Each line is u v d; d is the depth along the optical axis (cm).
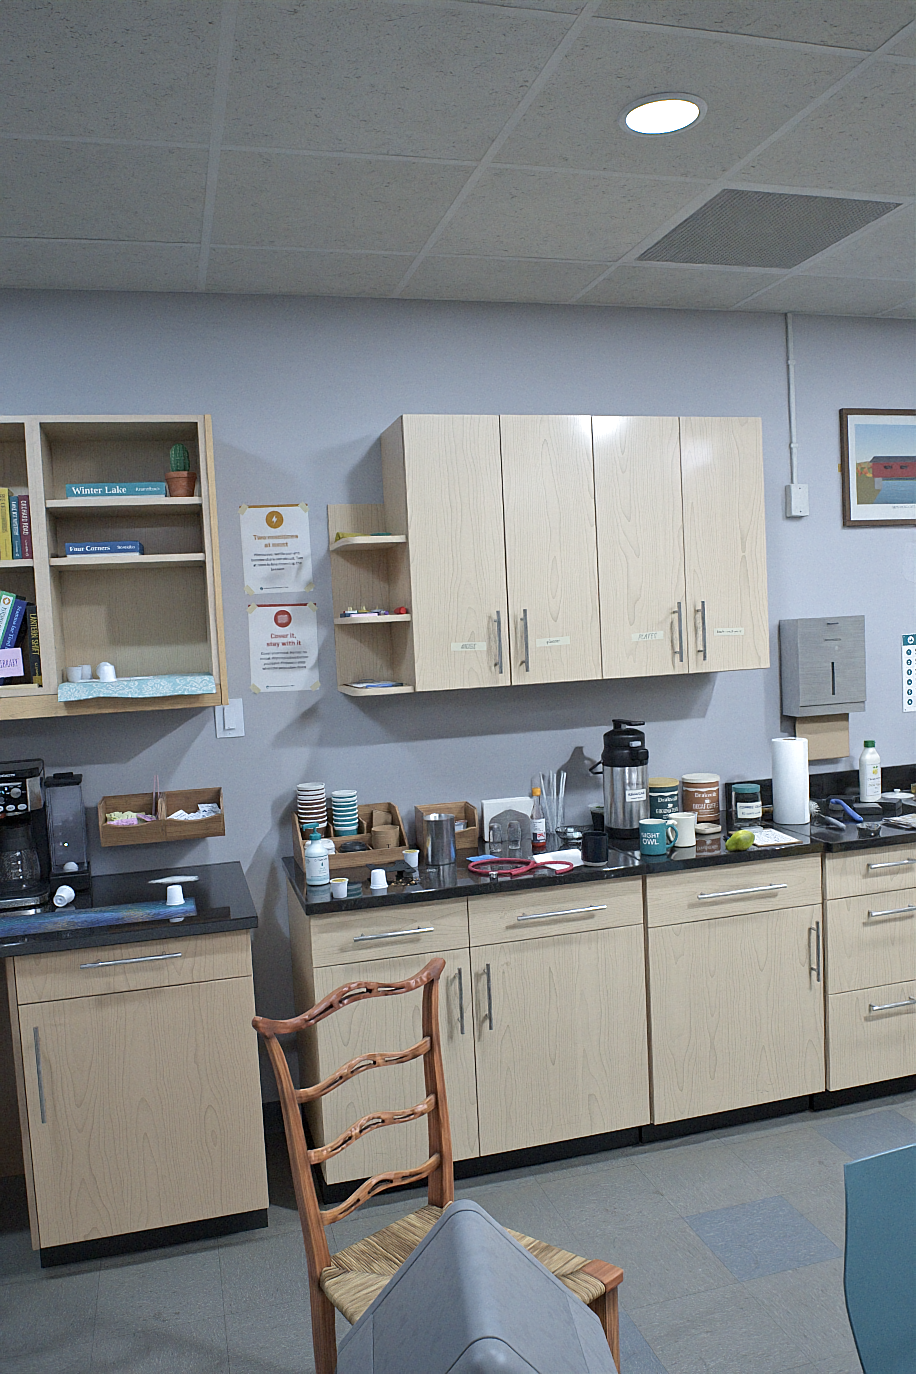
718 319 372.6
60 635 307.6
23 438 306.6
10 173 233.2
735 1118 332.7
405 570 319.2
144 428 302.0
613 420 328.0
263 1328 245.3
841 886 326.7
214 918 271.1
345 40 187.1
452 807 350.9
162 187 246.0
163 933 265.4
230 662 333.0
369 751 346.5
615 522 329.9
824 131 232.5
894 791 399.8
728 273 331.6
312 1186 192.6
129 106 206.4
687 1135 327.9
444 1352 119.0
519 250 302.3
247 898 289.8
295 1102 192.5
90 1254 275.5
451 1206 143.8
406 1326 130.9
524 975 301.3
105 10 173.3
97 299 316.8
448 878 301.7
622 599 331.8
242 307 328.4
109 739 324.3
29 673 316.1
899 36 192.8
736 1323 238.8
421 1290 134.2
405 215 271.4
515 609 322.4
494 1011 299.4
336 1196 299.0
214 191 249.7
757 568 344.1
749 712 383.7
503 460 319.0
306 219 270.6
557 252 305.5
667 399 368.8
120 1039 266.1
